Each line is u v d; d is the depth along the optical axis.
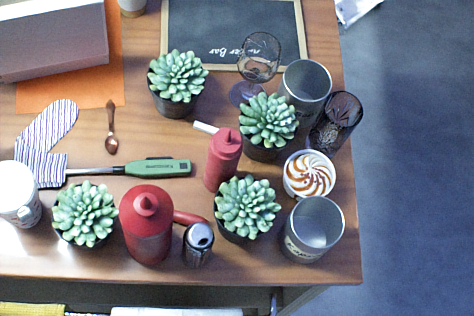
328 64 1.183
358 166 2.168
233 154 0.895
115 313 1.008
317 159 1.036
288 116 1.006
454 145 2.264
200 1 1.198
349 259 1.023
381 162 2.188
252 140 0.982
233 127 1.097
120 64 1.119
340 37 2.398
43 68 1.063
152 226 0.803
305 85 1.124
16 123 1.042
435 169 2.208
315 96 1.126
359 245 1.036
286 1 1.227
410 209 2.126
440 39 2.474
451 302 2.001
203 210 1.025
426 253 2.065
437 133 2.275
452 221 2.129
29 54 0.965
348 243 1.035
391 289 1.994
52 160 1.015
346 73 2.329
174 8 1.182
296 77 1.103
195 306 1.378
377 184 2.149
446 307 1.992
